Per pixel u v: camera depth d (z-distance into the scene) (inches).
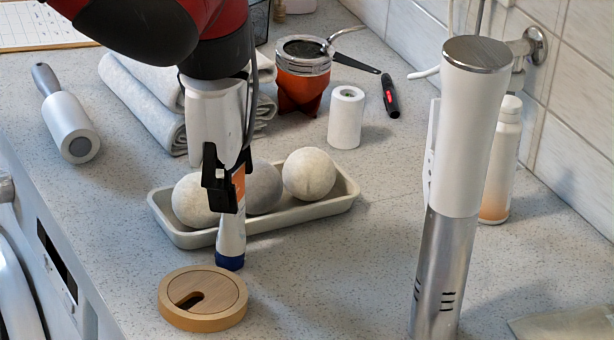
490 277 62.82
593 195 66.64
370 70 79.05
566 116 67.44
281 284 60.94
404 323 59.35
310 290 60.75
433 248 55.61
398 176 69.57
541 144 69.76
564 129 67.78
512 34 70.30
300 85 72.07
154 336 57.09
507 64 51.11
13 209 75.29
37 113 71.67
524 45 67.83
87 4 46.11
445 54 51.42
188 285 59.09
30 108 72.04
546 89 68.52
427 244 55.82
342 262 62.78
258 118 70.98
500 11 70.89
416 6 78.31
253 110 57.16
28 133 69.89
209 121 54.93
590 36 64.63
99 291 59.38
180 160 69.00
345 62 79.62
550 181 69.64
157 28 46.90
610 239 66.06
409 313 59.98
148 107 70.29
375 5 82.55
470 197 54.06
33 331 73.79
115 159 68.53
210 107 54.56
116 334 57.94
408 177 69.57
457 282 56.41
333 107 70.33
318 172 64.95
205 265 60.43
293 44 73.40
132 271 60.77
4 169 74.41
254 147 70.72
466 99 51.51
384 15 81.79
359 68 79.14
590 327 59.88
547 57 67.97
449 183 53.74
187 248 62.27
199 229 63.79
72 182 66.41
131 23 46.57
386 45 82.10
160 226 63.92
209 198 58.51
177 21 47.18
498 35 71.45
